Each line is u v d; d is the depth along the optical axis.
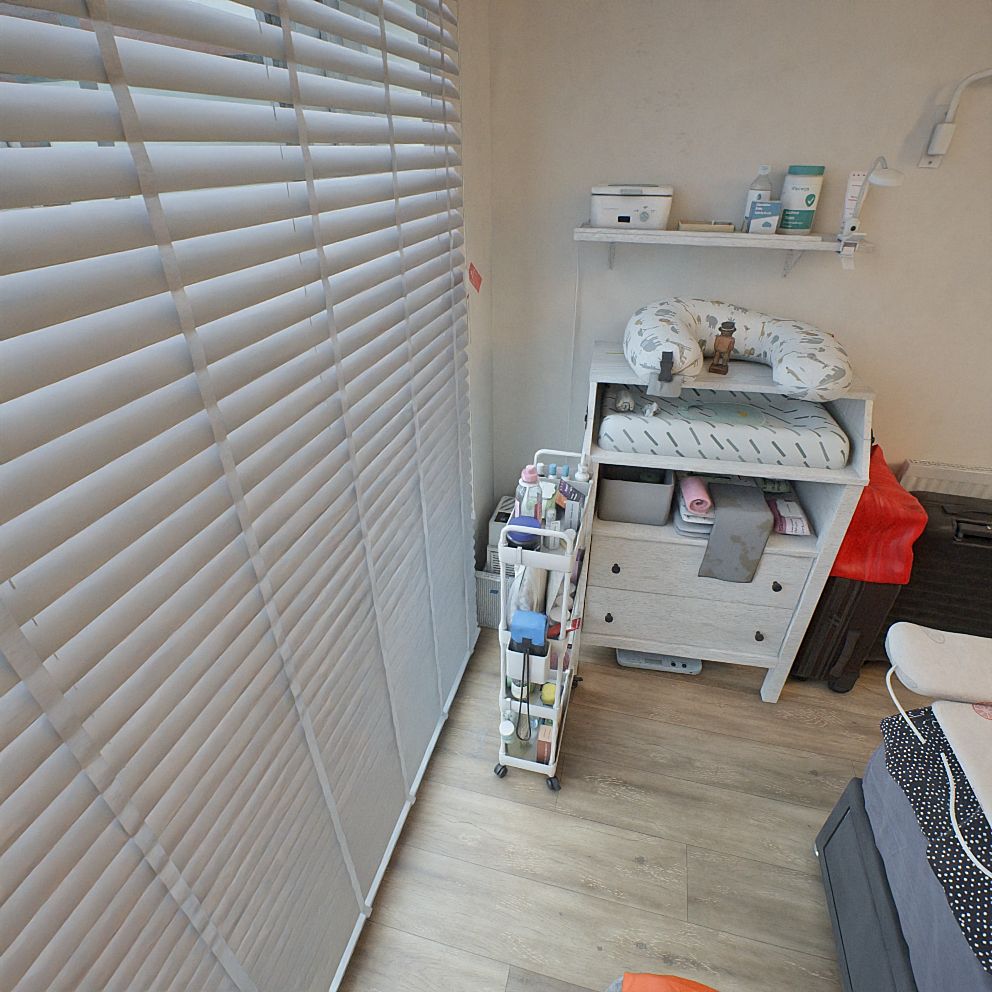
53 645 0.499
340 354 0.905
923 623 1.841
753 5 1.404
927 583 1.765
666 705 1.906
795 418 1.614
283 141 0.704
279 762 0.908
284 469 0.827
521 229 1.823
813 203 1.509
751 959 1.300
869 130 1.475
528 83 1.611
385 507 1.171
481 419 2.045
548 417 2.148
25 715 0.484
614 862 1.484
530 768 1.642
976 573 1.700
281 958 1.000
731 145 1.568
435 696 1.749
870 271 1.641
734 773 1.696
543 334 1.986
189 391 0.628
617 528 1.679
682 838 1.536
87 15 0.449
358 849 1.286
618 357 1.674
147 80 0.513
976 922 0.846
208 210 0.619
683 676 2.010
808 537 1.639
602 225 1.595
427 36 1.058
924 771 1.063
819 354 1.340
